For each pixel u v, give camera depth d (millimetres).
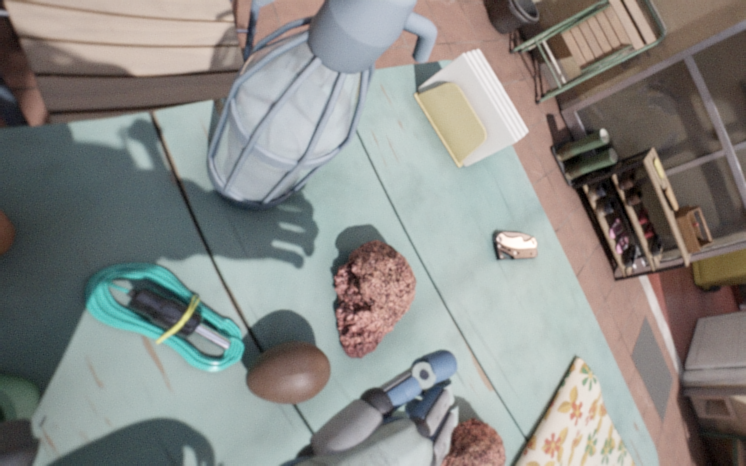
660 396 2346
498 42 2339
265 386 264
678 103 2132
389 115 535
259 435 278
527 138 2182
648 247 2229
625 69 2312
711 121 2092
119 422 227
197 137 329
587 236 2304
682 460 2297
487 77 538
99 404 224
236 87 223
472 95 542
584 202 2423
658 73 2149
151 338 251
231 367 283
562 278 705
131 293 242
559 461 492
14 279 218
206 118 341
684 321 3162
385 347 404
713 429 2643
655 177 2085
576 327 683
